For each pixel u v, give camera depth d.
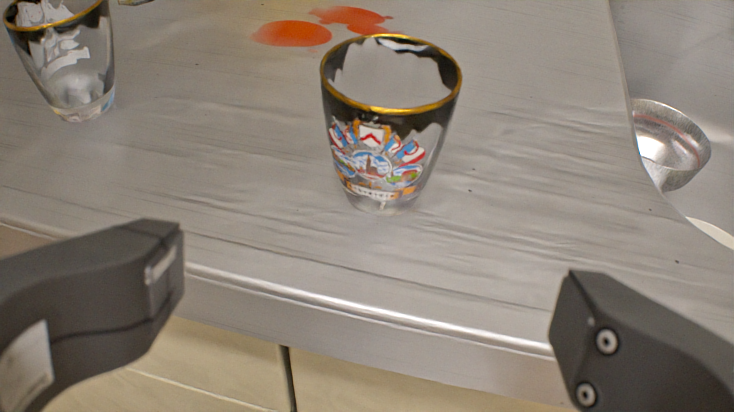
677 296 0.207
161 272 0.106
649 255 0.221
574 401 0.104
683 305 0.204
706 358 0.082
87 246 0.099
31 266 0.088
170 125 0.265
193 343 0.322
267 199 0.234
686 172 0.480
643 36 0.555
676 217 0.236
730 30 0.519
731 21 0.512
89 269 0.090
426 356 0.206
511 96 0.291
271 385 0.336
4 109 0.272
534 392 0.207
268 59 0.306
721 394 0.075
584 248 0.222
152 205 0.229
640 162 0.262
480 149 0.261
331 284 0.201
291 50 0.313
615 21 0.552
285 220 0.226
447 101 0.185
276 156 0.252
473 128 0.271
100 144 0.254
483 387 0.213
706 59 0.550
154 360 0.358
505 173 0.250
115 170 0.243
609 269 0.215
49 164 0.244
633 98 0.607
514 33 0.339
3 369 0.075
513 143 0.265
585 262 0.217
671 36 0.546
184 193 0.234
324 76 0.190
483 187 0.244
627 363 0.094
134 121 0.266
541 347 0.187
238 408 0.379
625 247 0.223
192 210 0.228
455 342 0.195
